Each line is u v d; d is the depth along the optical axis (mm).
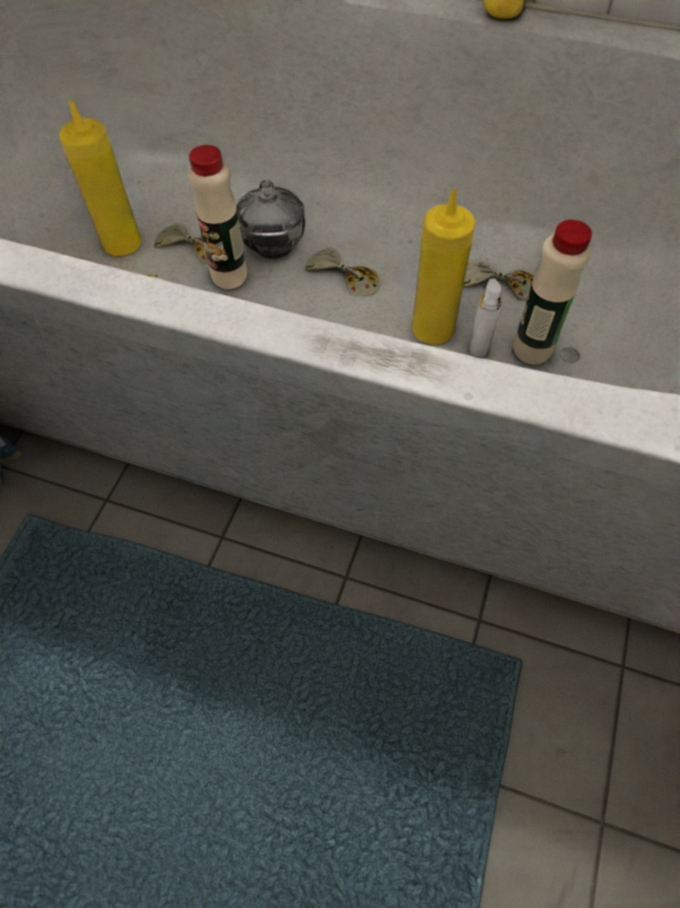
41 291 734
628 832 842
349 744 893
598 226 1166
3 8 1155
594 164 1109
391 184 1246
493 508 809
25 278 744
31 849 838
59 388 933
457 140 1160
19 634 974
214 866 823
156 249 1215
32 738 905
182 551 1046
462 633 974
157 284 737
